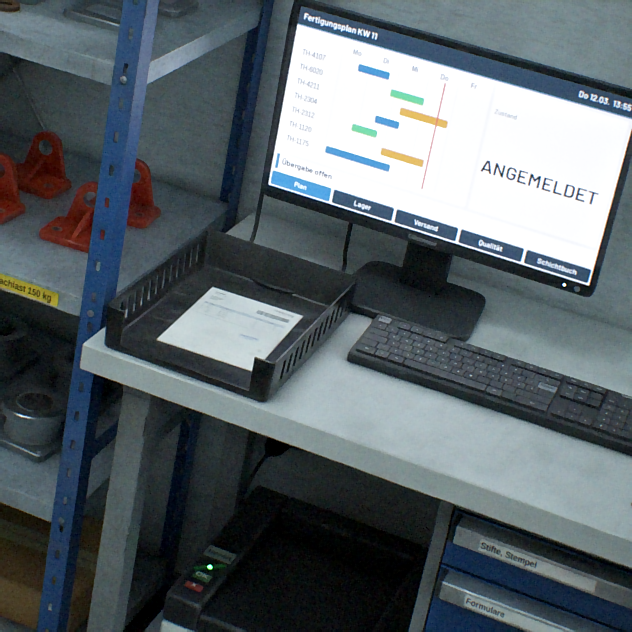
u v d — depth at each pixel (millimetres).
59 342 3054
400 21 2637
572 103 2380
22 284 2462
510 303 2672
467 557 2260
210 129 2826
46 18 2419
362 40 2470
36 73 2920
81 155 2939
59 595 2620
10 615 2901
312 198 2584
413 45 2442
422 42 2435
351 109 2512
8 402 2700
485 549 2205
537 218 2455
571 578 2171
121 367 2289
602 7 2509
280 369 2242
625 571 2178
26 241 2571
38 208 2692
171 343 2335
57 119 2934
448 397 2342
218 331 2394
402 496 2914
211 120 2820
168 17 2528
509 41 2580
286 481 2996
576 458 2246
